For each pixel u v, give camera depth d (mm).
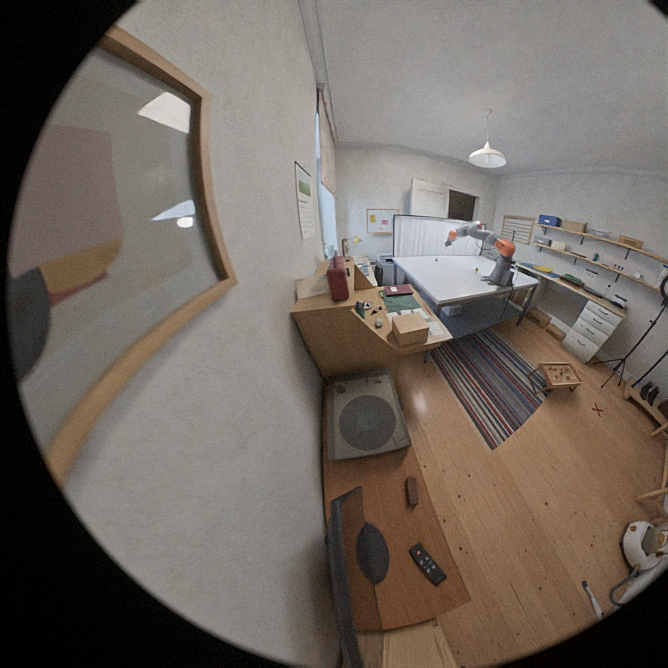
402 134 1432
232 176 184
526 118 646
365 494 273
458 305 1830
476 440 736
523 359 1351
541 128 675
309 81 365
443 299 1086
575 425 548
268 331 352
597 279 1099
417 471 354
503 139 1117
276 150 331
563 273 1628
